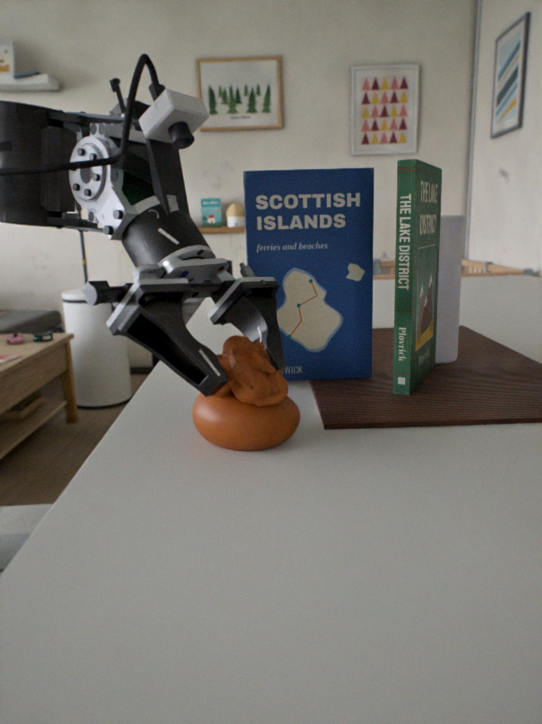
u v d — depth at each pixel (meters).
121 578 0.267
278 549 0.286
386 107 3.609
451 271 0.604
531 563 0.269
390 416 0.462
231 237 3.595
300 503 0.332
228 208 3.770
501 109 3.129
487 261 3.425
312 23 3.527
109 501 0.342
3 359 2.250
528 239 2.856
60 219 0.466
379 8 3.504
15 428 2.440
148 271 0.412
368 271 0.555
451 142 3.662
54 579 0.268
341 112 3.633
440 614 0.236
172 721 0.189
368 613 0.238
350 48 3.554
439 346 0.620
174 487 0.357
